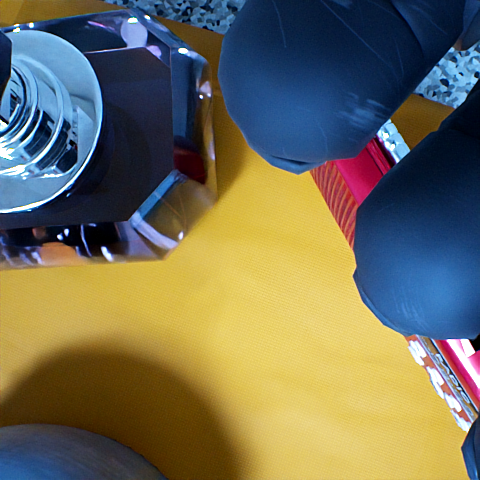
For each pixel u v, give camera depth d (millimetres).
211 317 255
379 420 243
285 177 258
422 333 72
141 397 254
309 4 65
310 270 253
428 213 66
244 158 261
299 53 64
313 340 250
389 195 70
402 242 67
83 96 205
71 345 259
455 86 259
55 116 200
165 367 254
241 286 255
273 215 257
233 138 262
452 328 69
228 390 251
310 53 64
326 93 65
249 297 254
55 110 200
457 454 239
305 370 249
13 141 190
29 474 187
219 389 251
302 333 250
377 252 70
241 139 262
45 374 259
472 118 71
